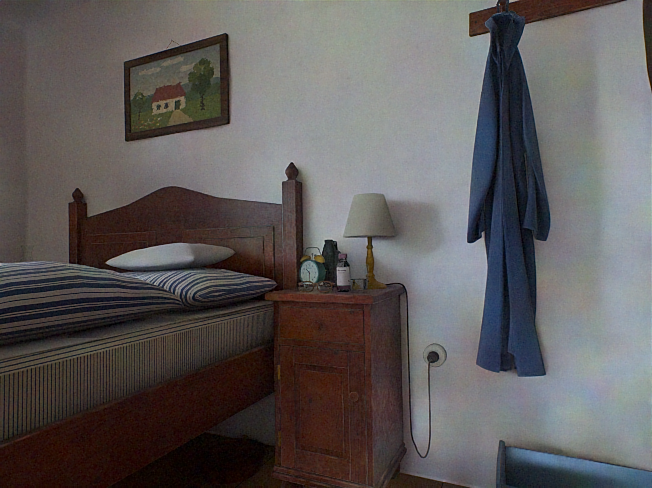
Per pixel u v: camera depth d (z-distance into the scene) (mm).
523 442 1533
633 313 1401
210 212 2082
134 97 2366
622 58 1424
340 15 1857
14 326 925
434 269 1672
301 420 1497
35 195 2748
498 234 1418
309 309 1487
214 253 1694
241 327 1546
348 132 1834
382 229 1574
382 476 1452
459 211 1634
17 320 926
